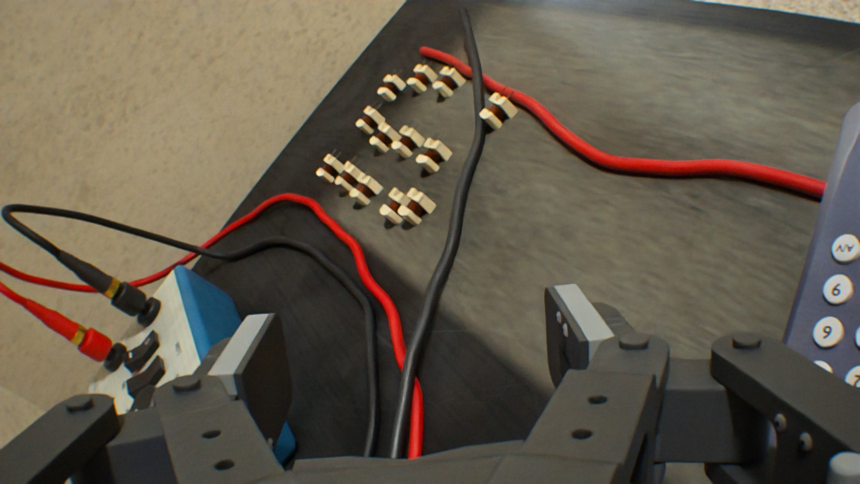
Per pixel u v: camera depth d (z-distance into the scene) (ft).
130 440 0.353
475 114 1.103
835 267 0.504
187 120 1.619
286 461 0.963
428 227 1.054
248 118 1.690
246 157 1.718
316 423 0.971
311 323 1.121
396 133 1.258
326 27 1.709
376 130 1.347
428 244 1.031
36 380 1.616
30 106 1.427
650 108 0.875
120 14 1.464
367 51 1.609
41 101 1.436
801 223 0.638
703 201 0.739
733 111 0.776
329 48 1.730
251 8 1.605
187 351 1.042
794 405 0.287
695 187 0.757
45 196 1.505
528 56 1.137
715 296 0.665
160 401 0.362
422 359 0.901
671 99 0.858
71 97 1.468
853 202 0.517
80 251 1.585
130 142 1.568
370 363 0.942
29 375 1.603
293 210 1.394
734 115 0.772
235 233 1.529
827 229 0.525
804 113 0.702
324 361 1.040
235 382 0.404
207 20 1.565
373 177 1.251
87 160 1.531
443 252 0.962
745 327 0.623
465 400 0.812
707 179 0.751
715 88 0.816
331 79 1.759
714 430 0.356
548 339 0.523
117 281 1.170
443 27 1.413
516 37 1.197
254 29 1.626
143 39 1.508
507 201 0.965
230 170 1.709
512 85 1.119
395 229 1.111
